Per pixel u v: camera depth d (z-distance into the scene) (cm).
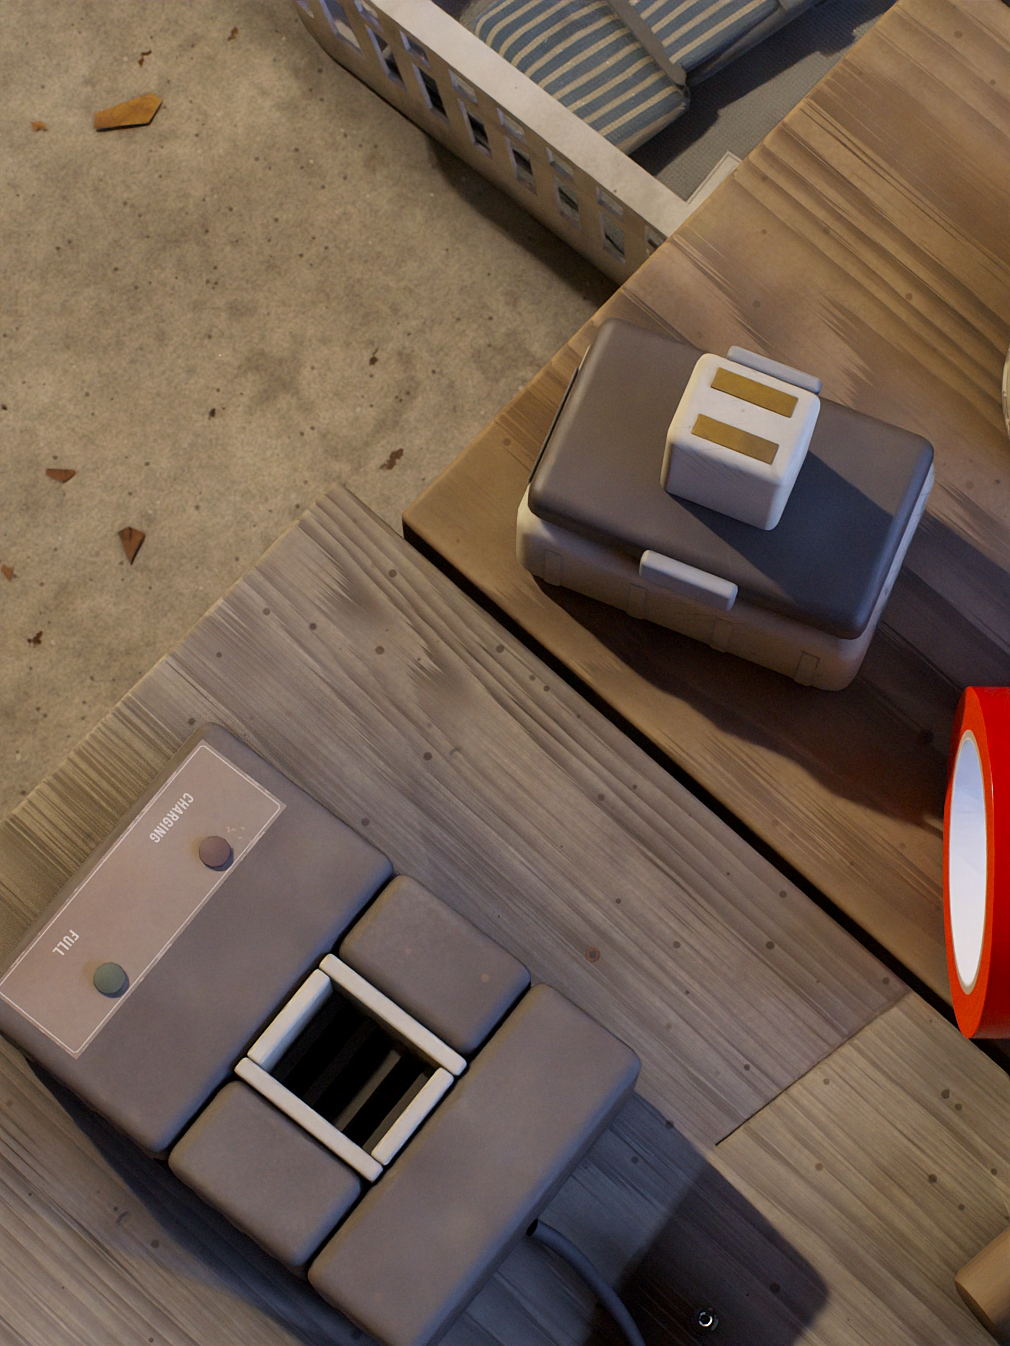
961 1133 103.2
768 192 111.2
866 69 112.4
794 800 105.8
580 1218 102.4
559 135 161.0
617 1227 102.3
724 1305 101.8
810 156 111.5
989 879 95.2
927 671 107.0
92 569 182.2
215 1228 102.1
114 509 183.1
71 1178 102.4
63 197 187.7
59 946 97.0
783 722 106.5
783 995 104.2
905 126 111.8
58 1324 101.3
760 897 105.0
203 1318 101.4
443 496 108.3
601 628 107.2
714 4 183.5
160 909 97.3
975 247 110.8
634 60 183.5
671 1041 103.8
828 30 186.8
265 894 97.5
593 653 107.0
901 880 105.2
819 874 105.2
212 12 190.8
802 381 101.8
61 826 105.3
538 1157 95.7
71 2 190.8
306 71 189.9
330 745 106.1
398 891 97.6
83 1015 96.5
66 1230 102.0
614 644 107.1
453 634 107.1
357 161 188.6
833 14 187.0
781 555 100.2
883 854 105.4
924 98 112.1
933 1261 102.2
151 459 183.8
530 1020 96.7
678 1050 103.8
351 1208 95.7
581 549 102.6
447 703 106.5
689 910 104.9
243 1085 96.3
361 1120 100.7
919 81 112.3
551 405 109.1
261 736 106.1
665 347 101.8
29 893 104.7
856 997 104.3
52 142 188.6
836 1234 102.4
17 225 187.3
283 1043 97.1
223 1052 96.3
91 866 97.7
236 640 106.9
